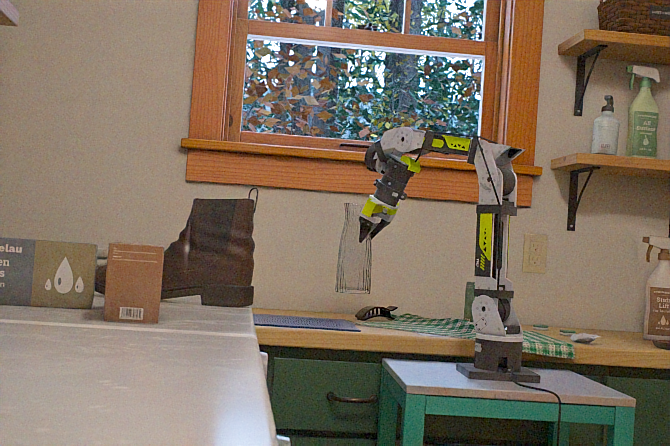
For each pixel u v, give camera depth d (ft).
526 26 9.221
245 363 2.904
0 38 8.791
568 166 8.893
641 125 8.914
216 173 8.906
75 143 8.838
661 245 8.316
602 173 9.333
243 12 9.393
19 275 4.450
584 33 8.600
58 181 8.816
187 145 8.794
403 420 5.674
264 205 8.999
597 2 9.366
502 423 7.121
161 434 1.769
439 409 5.669
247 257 5.419
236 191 8.976
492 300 6.298
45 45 8.830
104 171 8.859
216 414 2.014
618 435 5.719
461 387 5.695
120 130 8.882
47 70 8.827
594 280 9.302
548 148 9.285
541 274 9.251
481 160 6.431
